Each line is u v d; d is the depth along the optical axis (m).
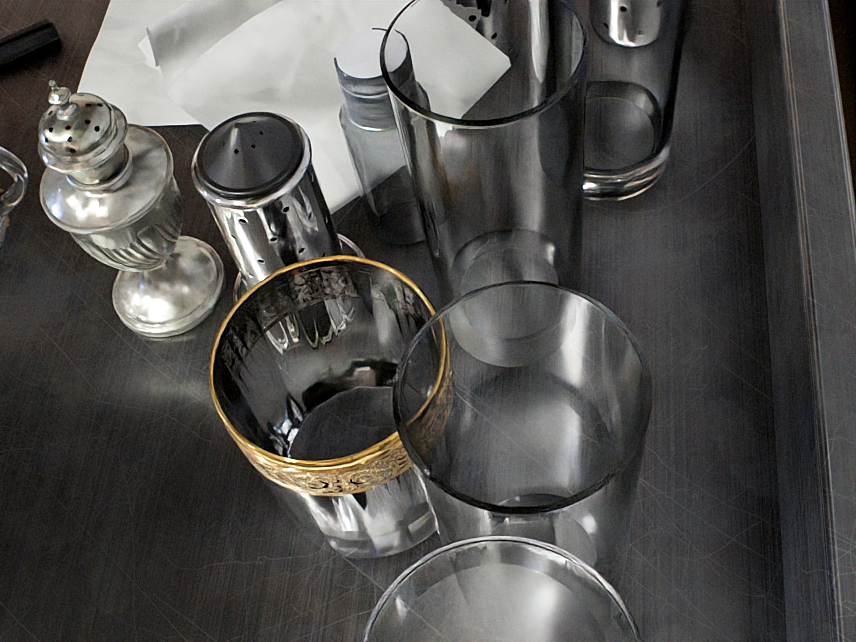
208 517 0.420
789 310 0.382
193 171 0.393
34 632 0.405
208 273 0.472
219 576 0.407
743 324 0.434
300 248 0.413
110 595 0.409
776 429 0.404
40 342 0.473
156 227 0.416
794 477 0.364
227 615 0.399
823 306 0.349
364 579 0.400
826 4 0.417
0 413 0.457
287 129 0.394
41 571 0.417
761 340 0.429
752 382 0.420
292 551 0.409
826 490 0.318
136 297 0.467
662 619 0.378
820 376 0.337
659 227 0.463
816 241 0.362
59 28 0.578
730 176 0.472
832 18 0.560
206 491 0.426
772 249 0.424
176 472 0.432
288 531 0.413
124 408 0.450
